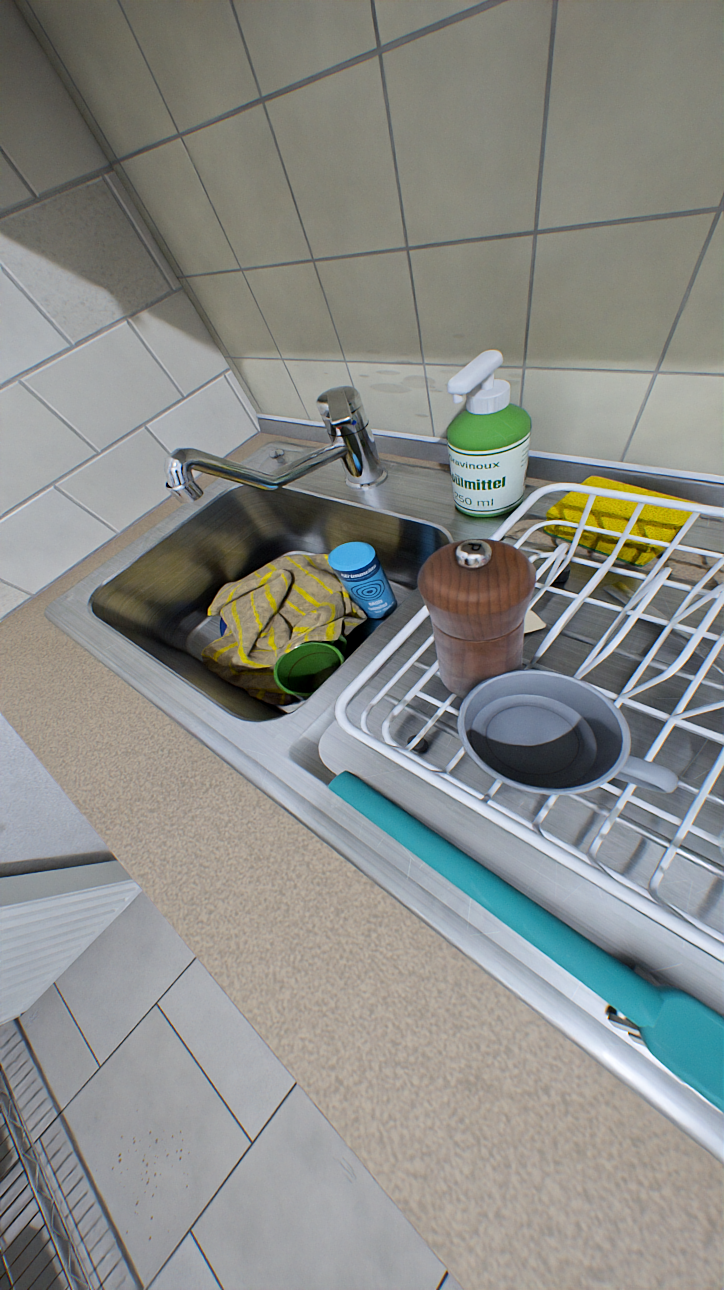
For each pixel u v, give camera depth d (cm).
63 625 48.8
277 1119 80.4
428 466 50.0
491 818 17.9
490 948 22.8
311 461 42.0
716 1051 16.9
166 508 59.3
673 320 27.2
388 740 29.2
